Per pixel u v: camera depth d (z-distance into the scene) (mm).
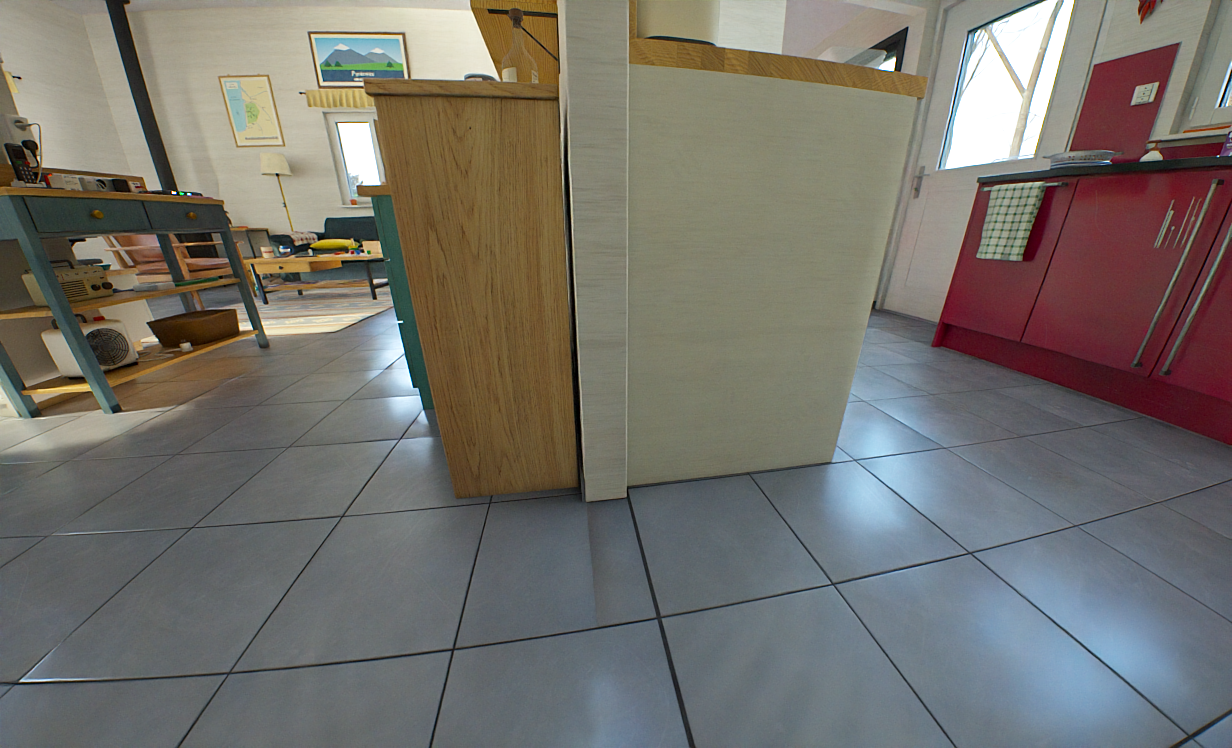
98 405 1268
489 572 662
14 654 461
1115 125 1527
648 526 774
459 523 776
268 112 4218
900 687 478
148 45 3736
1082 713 428
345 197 4762
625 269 659
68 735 385
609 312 684
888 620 571
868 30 2867
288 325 2446
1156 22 1336
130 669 468
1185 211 1045
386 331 2292
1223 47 1185
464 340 715
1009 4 1902
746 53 598
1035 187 1432
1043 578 627
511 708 463
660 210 669
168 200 1430
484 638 549
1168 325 1111
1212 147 1238
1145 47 1385
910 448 1049
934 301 2574
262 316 2734
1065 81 1712
